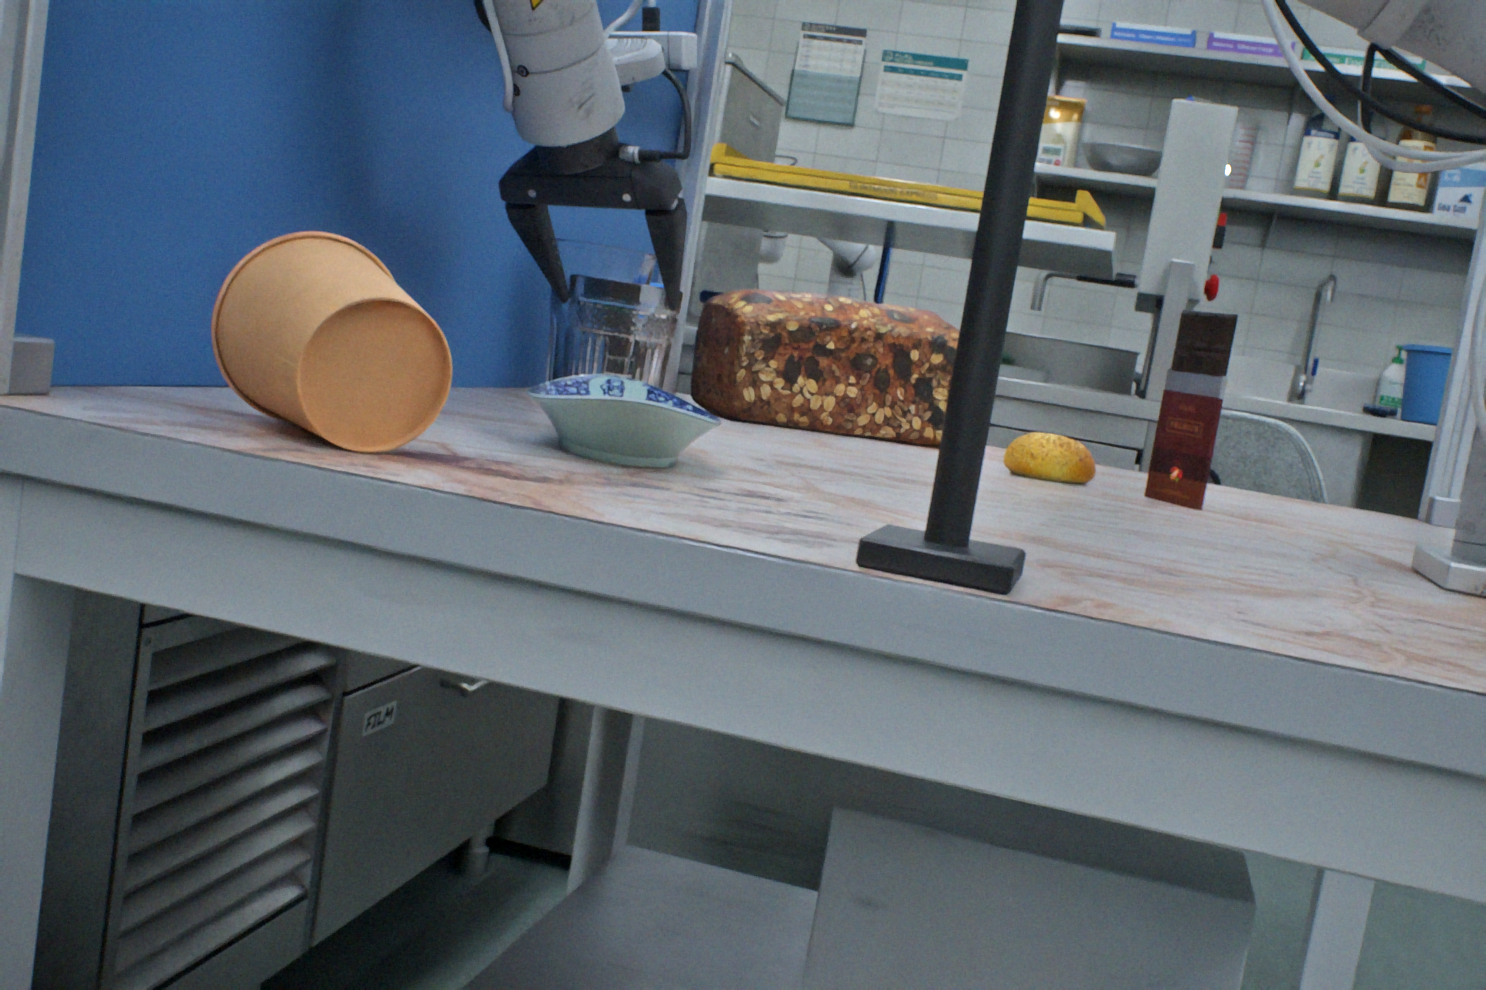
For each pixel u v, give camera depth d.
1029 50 0.591
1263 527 1.120
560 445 0.882
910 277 4.918
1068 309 4.810
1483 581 0.864
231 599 0.672
